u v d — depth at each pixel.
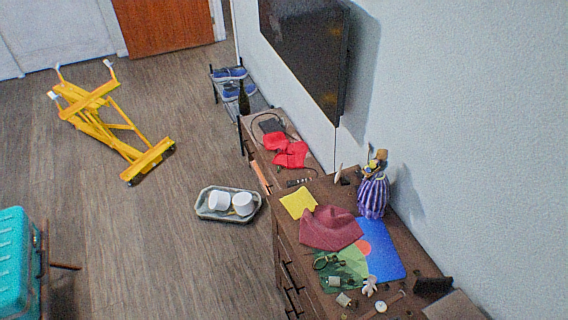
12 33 3.769
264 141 2.531
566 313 1.033
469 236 1.313
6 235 1.827
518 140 1.015
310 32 1.729
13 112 3.625
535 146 0.972
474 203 1.242
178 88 3.846
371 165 1.483
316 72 1.798
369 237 1.636
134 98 3.745
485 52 1.029
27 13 3.715
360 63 1.637
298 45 1.901
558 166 0.929
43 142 3.335
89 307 2.329
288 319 2.055
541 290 1.090
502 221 1.152
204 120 3.506
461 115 1.180
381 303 1.432
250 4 2.804
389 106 1.531
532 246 1.074
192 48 4.365
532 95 0.938
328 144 2.227
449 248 1.439
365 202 1.638
